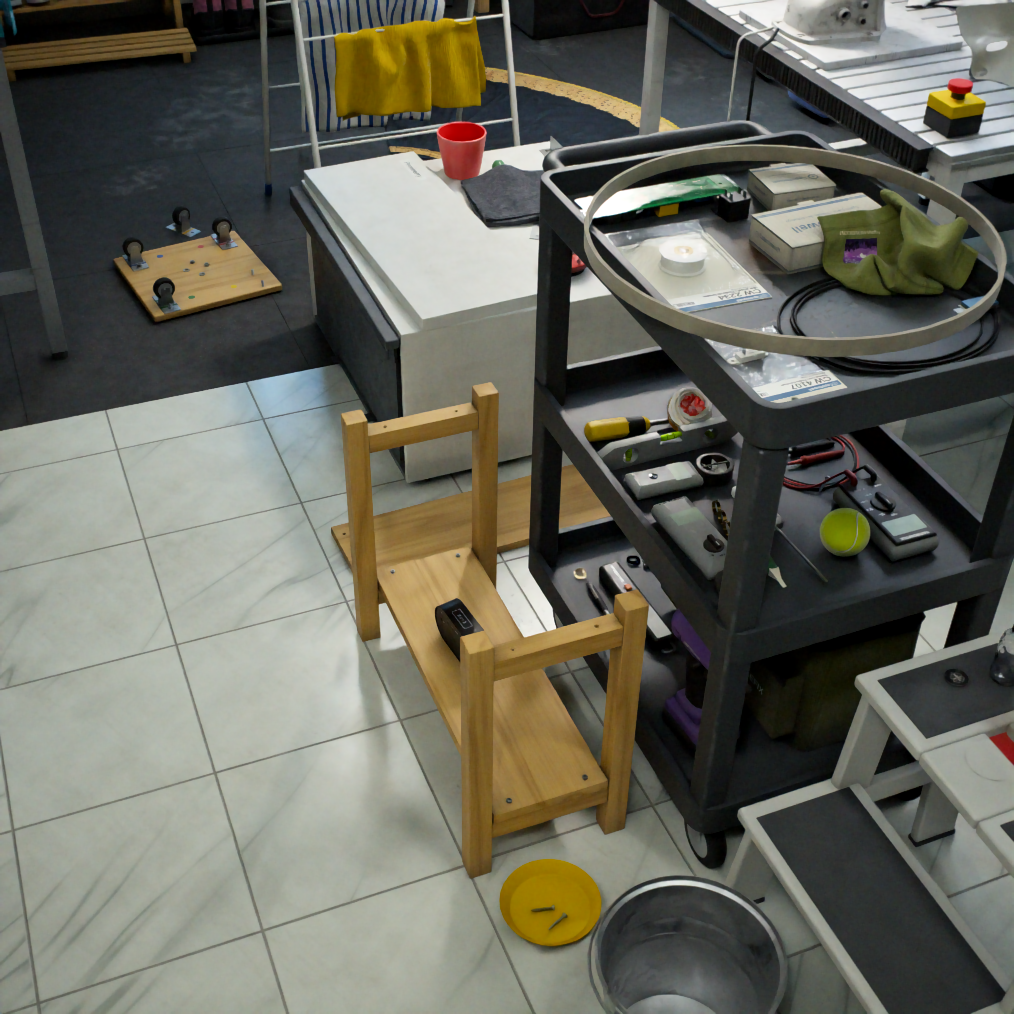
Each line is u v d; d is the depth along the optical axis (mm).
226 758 2143
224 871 1976
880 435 1997
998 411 2929
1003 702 1697
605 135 4019
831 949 1651
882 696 1704
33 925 1901
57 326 2988
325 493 2675
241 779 2110
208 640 2349
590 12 4666
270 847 2010
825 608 1686
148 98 4214
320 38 3070
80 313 3199
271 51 4540
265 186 3680
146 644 2339
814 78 2490
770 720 1960
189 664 2303
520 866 1953
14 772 2115
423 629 2193
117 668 2294
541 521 2231
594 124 4079
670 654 2148
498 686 2097
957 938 1661
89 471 2721
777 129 4091
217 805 2070
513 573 2496
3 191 3696
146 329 3147
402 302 2535
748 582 1600
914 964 1632
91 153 3894
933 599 1755
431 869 1983
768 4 2797
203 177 3780
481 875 1976
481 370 2576
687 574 1732
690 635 1906
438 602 2244
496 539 2325
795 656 1924
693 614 1721
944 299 1710
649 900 1714
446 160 2939
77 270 3360
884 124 2329
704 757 1806
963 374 1517
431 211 2787
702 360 1541
